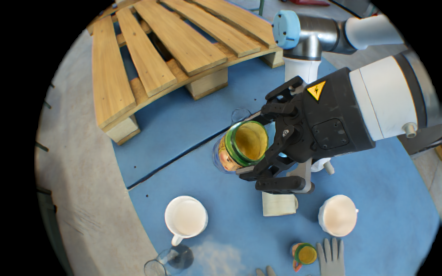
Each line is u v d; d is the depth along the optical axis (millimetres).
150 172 512
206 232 463
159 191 493
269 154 179
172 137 557
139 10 708
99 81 465
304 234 475
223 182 516
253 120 241
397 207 514
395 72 75
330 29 215
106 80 466
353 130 108
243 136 274
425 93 63
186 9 675
